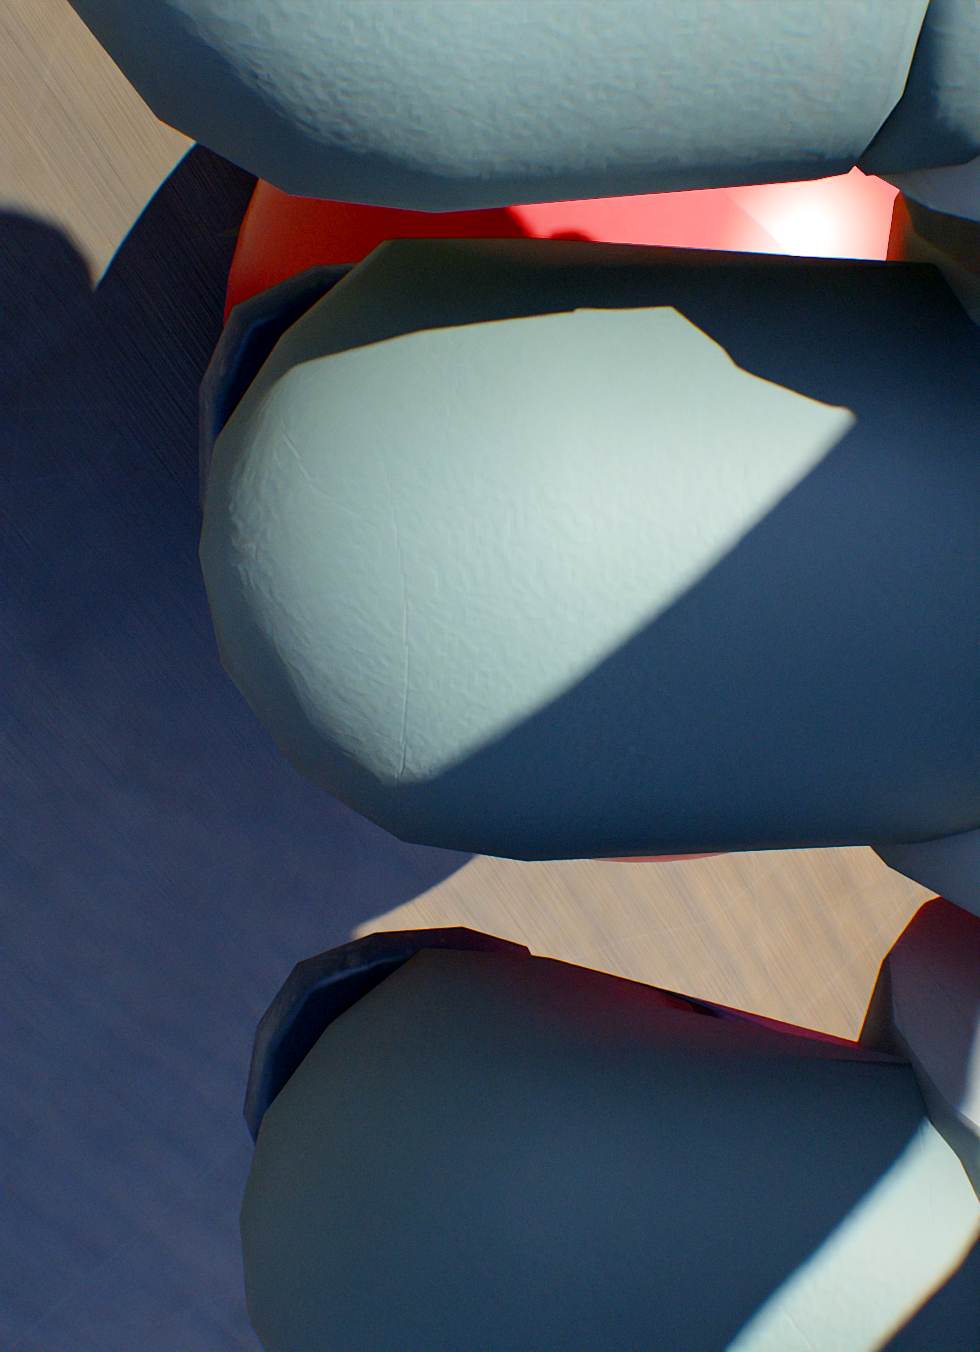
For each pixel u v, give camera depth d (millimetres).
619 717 92
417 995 107
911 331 94
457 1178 100
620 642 91
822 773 95
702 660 92
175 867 186
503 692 91
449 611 90
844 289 95
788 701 93
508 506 90
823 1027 250
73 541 169
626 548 90
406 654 91
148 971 188
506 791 94
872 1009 111
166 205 164
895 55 75
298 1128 105
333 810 195
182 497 174
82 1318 198
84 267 162
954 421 93
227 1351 210
